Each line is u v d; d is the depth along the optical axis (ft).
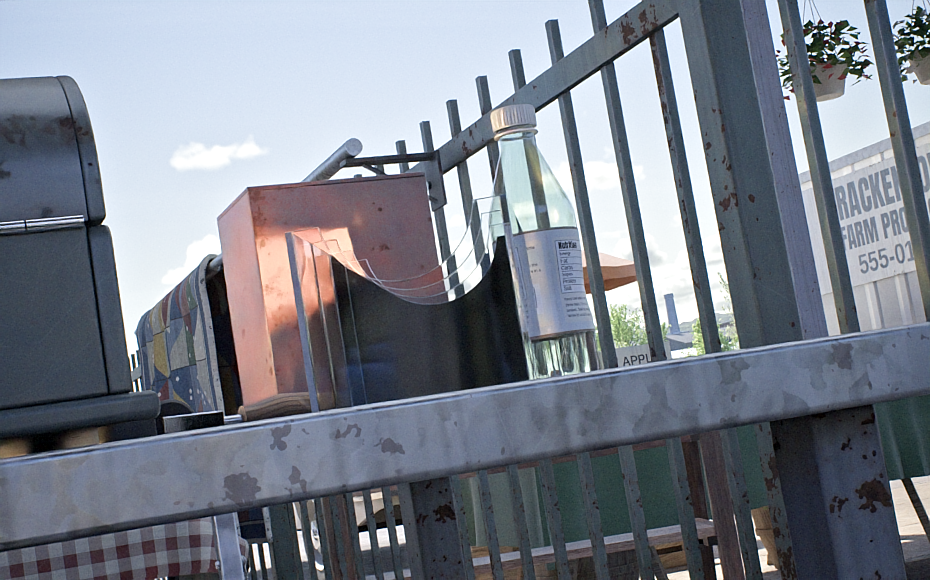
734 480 5.233
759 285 4.842
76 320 1.954
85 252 1.972
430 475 2.006
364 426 1.980
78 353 1.948
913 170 4.190
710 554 12.850
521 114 3.517
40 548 9.134
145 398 1.964
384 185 4.161
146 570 9.295
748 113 4.932
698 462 12.767
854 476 2.399
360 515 26.428
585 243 6.111
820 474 2.382
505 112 3.517
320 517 10.528
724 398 2.185
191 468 1.889
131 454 1.865
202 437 1.901
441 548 4.294
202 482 1.891
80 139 2.004
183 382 11.085
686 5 5.022
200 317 10.379
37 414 1.911
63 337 1.944
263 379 4.087
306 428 1.951
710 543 11.631
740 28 4.975
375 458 1.979
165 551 9.394
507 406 2.059
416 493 4.293
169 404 2.958
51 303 1.946
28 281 1.939
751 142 4.918
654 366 2.153
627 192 5.728
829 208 4.564
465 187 7.286
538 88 6.316
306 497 1.941
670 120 5.368
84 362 1.949
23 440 1.994
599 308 6.065
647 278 5.700
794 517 2.462
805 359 2.246
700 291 5.304
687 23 5.029
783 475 2.479
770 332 4.829
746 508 5.229
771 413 2.210
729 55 4.942
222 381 10.804
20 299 1.932
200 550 9.423
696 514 12.810
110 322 1.969
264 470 1.922
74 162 1.989
